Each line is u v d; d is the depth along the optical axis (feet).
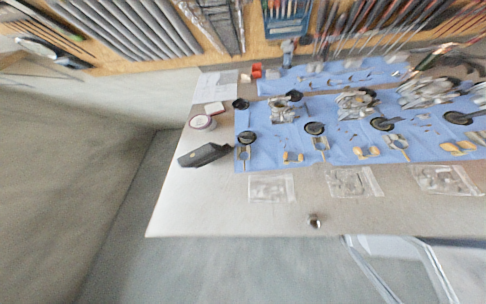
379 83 1.496
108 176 3.513
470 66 1.459
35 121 2.542
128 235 3.267
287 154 1.096
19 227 2.272
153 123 4.322
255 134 1.274
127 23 1.186
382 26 1.383
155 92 2.547
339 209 0.903
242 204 0.985
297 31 1.390
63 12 1.092
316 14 1.242
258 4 1.143
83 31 1.300
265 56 1.705
